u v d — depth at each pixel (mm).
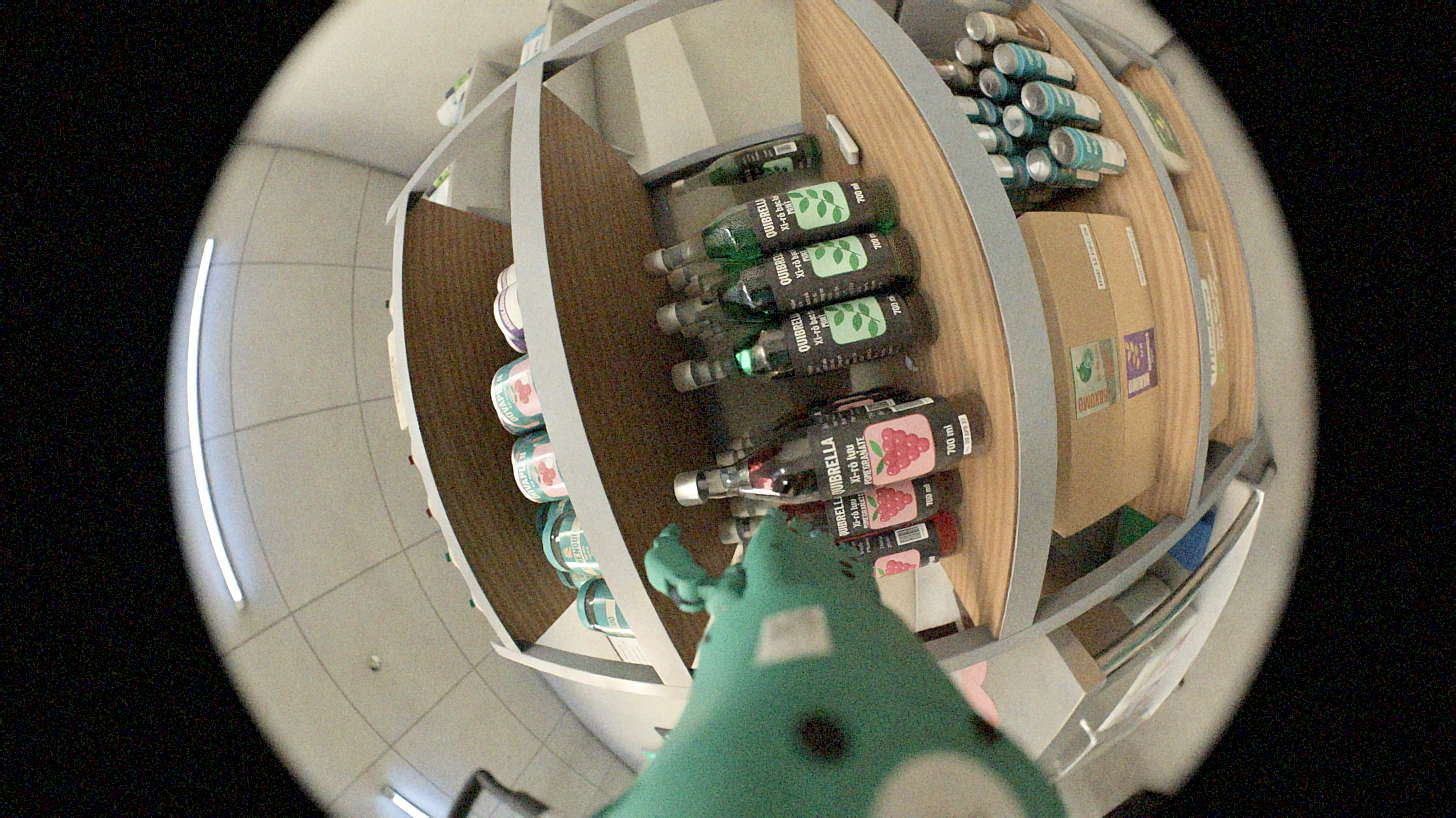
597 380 358
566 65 230
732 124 595
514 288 299
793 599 81
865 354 331
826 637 56
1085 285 226
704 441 670
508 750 694
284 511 268
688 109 602
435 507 348
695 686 78
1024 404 196
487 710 744
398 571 683
